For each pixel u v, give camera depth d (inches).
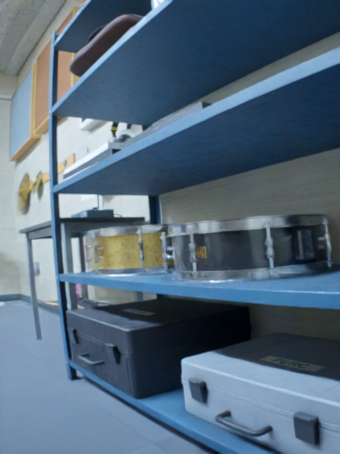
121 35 45.46
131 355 35.90
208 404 28.98
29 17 121.30
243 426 23.71
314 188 40.13
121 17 42.51
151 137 32.32
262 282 26.21
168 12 31.30
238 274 28.03
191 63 42.64
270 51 39.70
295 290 20.48
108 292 82.60
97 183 49.22
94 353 43.21
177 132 29.27
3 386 47.66
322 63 18.16
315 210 40.09
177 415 30.92
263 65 43.50
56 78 58.15
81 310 50.38
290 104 23.67
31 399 43.05
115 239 43.96
